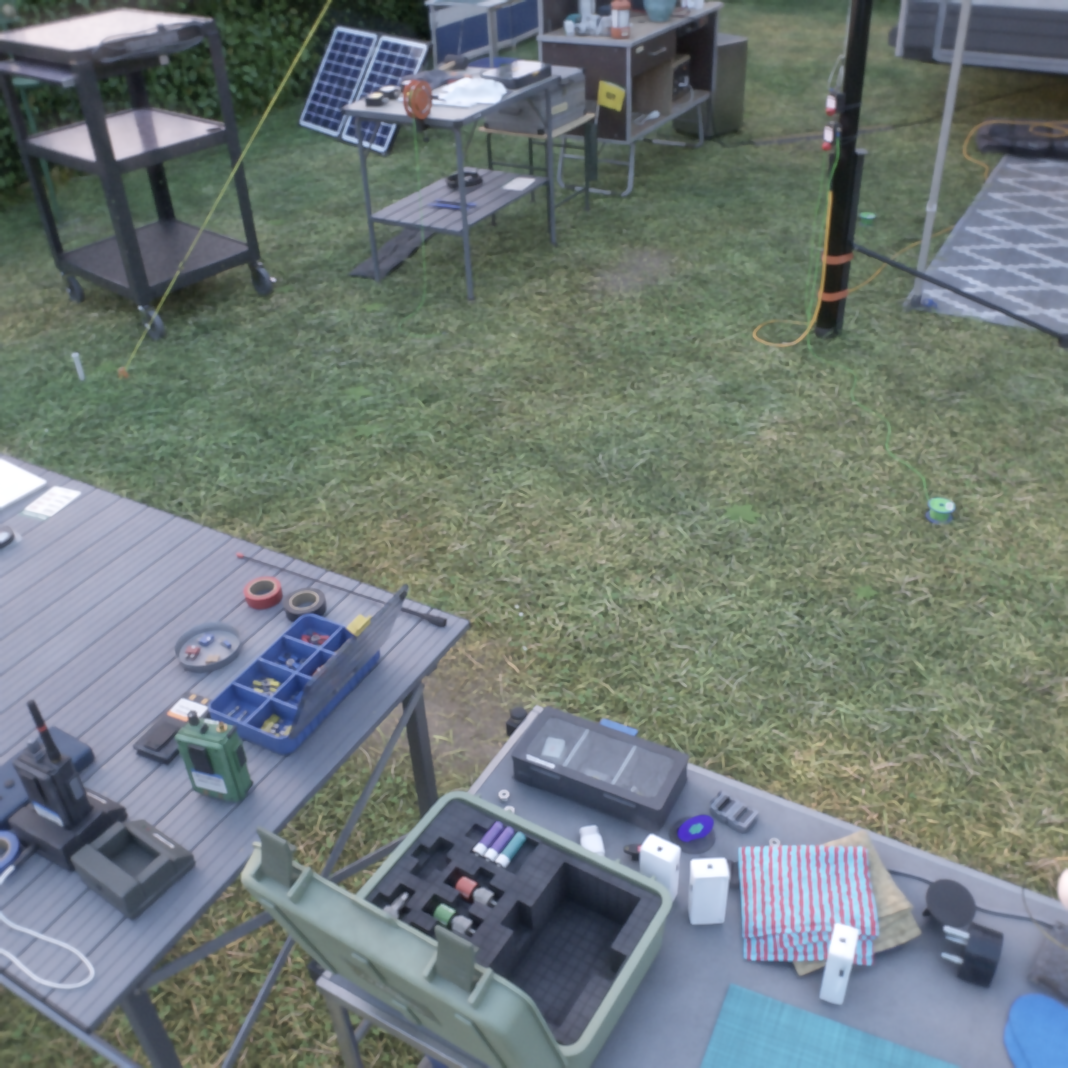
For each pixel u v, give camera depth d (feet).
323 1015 5.837
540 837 4.035
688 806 4.467
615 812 4.412
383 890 3.860
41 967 3.512
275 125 21.397
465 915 3.817
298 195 17.767
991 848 6.549
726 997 3.744
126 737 4.381
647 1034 3.653
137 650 4.829
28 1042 5.743
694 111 19.353
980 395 11.142
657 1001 3.752
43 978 3.477
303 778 4.163
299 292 14.307
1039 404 11.009
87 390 12.227
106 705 4.541
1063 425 10.684
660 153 18.939
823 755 7.244
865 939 3.804
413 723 5.060
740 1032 3.634
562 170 17.369
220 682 4.634
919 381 11.519
